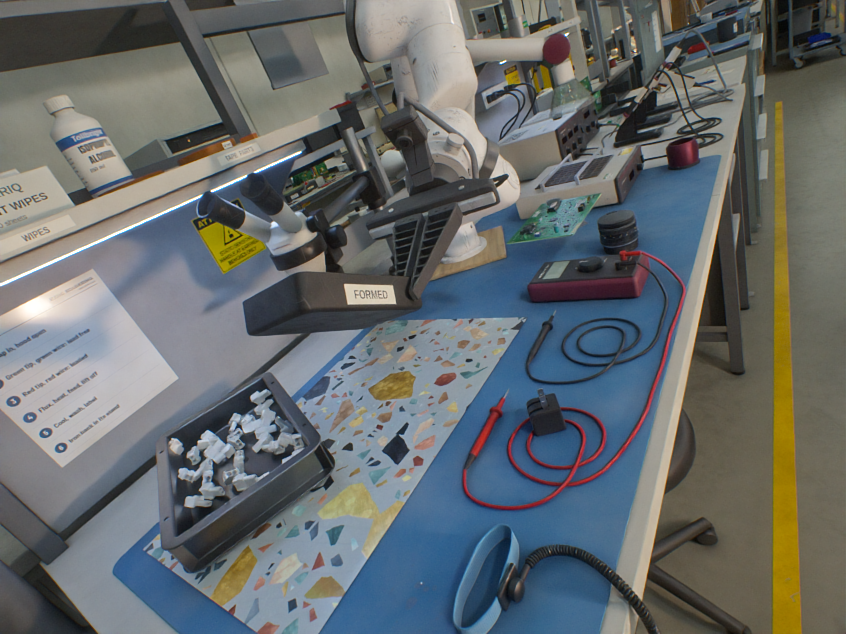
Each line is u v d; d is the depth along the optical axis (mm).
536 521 422
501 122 1743
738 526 1221
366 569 444
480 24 5536
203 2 982
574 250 904
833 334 1665
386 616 396
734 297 1522
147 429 759
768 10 8699
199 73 846
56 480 663
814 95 4087
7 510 609
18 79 2810
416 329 852
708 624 1061
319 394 774
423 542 447
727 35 2421
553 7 2464
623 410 500
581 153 1525
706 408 1588
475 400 609
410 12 603
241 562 509
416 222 469
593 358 595
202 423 742
